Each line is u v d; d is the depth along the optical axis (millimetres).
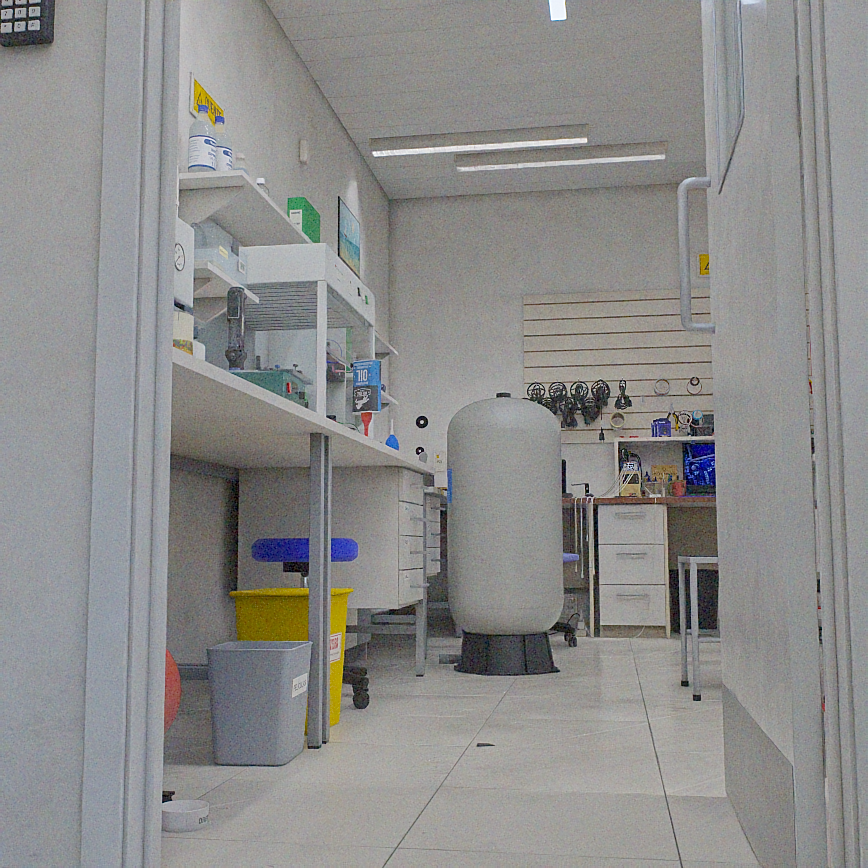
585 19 4568
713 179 2080
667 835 1801
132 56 1394
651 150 5940
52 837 1315
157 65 1428
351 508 3740
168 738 2735
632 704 3314
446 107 5476
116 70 1396
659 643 5433
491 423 4153
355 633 4403
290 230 3876
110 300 1364
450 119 5628
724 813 1949
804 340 1336
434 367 6752
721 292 1978
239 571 3785
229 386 1905
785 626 1329
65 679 1333
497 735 2769
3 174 1420
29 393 1381
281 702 2379
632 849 1718
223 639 3795
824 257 1251
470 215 6815
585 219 6688
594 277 6641
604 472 6507
